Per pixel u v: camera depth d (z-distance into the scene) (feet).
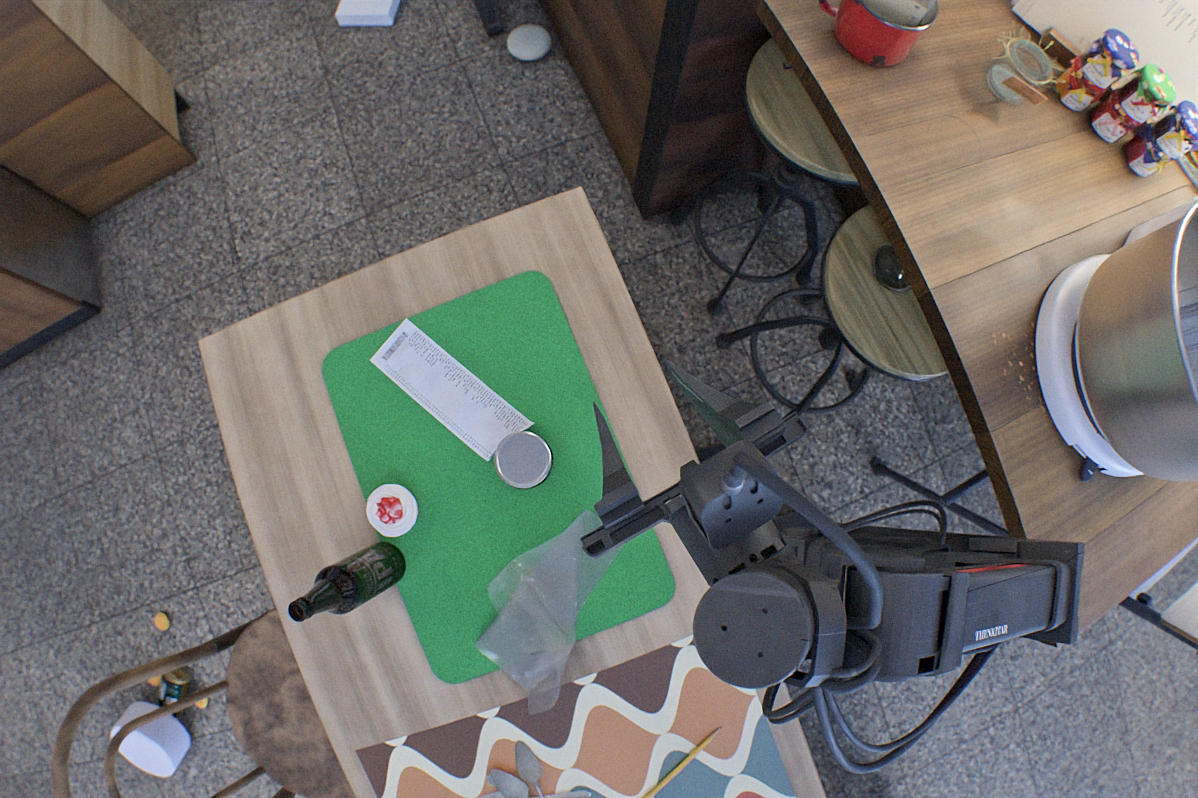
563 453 2.713
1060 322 1.897
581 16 4.707
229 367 2.778
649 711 2.555
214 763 4.741
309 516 2.678
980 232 2.073
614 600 2.620
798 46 2.184
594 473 2.700
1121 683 4.807
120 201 5.531
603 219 5.478
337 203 5.511
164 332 5.334
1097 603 1.865
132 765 4.708
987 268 2.052
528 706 2.558
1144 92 1.811
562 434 2.725
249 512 2.679
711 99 3.808
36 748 4.688
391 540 2.655
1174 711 4.729
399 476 2.697
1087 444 1.847
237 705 3.451
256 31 5.844
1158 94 1.763
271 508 2.682
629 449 2.726
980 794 4.683
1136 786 4.613
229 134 5.643
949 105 2.155
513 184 5.530
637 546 2.655
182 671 4.847
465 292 2.829
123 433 5.190
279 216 5.497
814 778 2.500
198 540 5.051
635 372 2.775
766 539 1.236
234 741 4.780
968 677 1.369
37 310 4.714
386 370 2.764
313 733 3.440
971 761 4.740
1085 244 2.074
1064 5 2.028
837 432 5.203
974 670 1.378
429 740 2.531
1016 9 2.199
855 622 1.045
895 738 4.795
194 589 4.985
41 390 5.251
